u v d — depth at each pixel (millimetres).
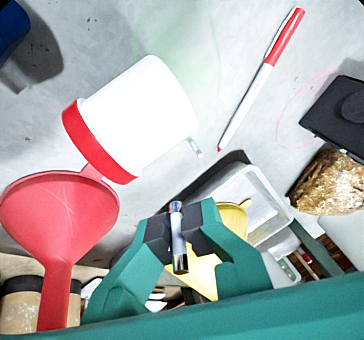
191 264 290
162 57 153
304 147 297
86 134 111
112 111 114
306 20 170
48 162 179
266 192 313
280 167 312
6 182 178
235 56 171
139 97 114
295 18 157
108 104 115
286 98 222
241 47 168
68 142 173
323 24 177
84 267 1776
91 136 112
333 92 224
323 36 185
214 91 187
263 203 369
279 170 317
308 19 170
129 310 59
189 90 178
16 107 142
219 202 311
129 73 119
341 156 287
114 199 225
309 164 330
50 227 172
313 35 182
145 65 117
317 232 648
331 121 221
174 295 3280
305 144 293
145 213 276
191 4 136
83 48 133
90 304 61
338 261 2597
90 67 142
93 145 113
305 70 205
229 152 250
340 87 219
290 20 160
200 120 204
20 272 1520
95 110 116
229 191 304
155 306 2420
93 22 126
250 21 156
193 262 288
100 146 113
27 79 134
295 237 601
